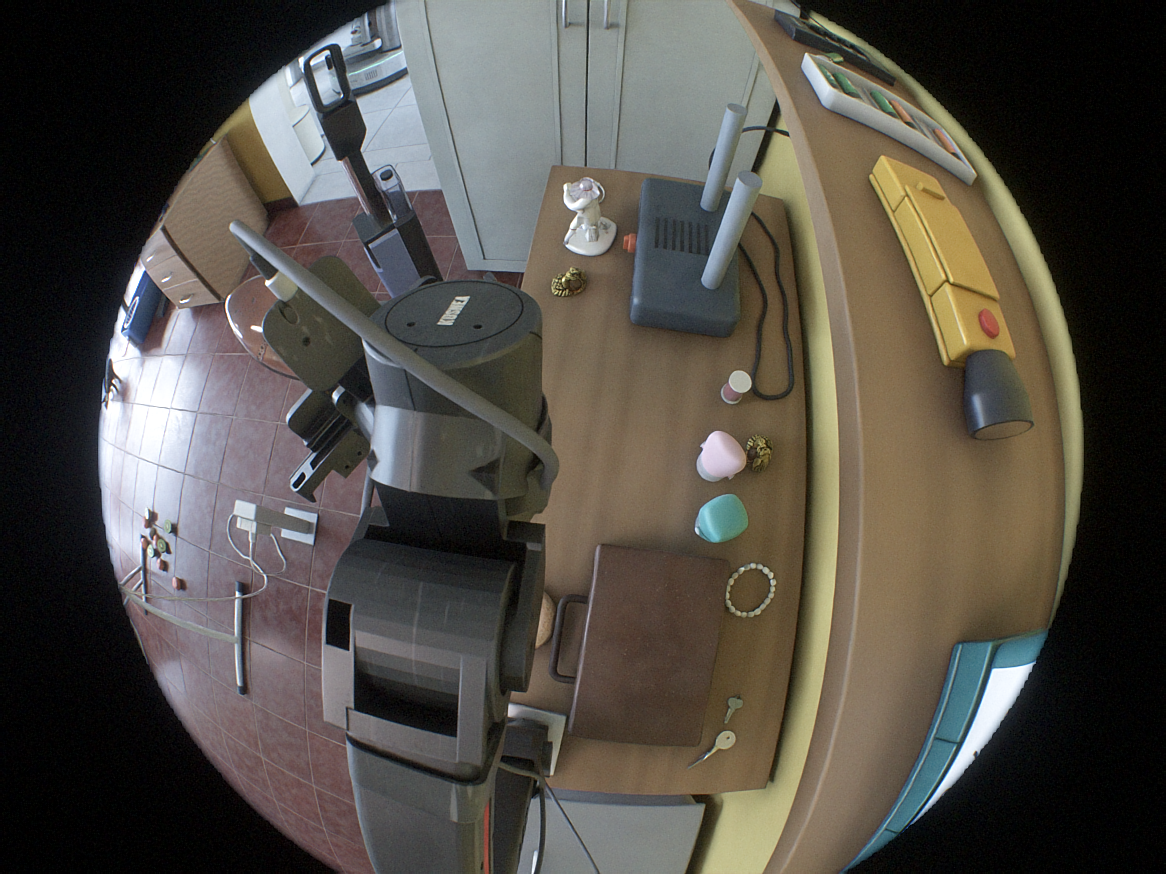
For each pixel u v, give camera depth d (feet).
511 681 0.493
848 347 0.586
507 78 2.467
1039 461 0.539
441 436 0.486
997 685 0.315
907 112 0.765
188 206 3.296
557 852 2.087
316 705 3.923
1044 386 0.581
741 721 1.790
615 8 1.794
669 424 2.123
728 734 1.761
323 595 4.248
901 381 0.563
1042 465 0.537
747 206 1.517
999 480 0.529
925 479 0.529
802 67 0.779
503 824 0.943
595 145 3.097
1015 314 0.619
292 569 4.299
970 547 0.504
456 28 1.934
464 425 0.494
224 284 4.881
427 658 0.447
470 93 2.594
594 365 2.188
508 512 0.620
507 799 1.061
